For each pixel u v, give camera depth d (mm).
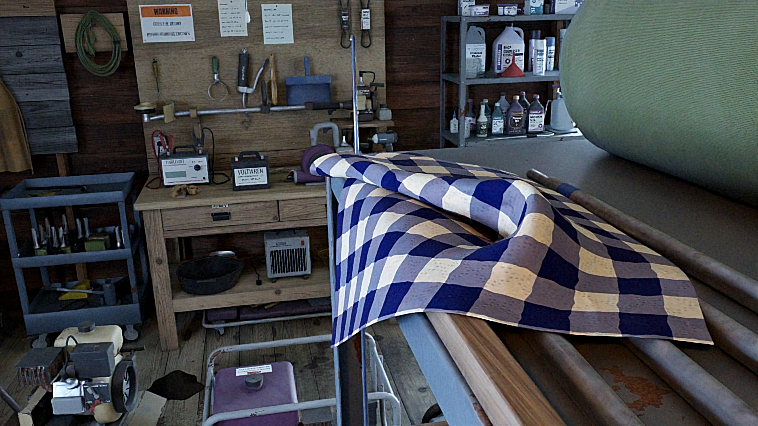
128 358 2351
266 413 2164
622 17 508
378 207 408
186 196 3425
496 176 482
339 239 469
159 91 3755
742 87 385
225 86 3819
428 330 292
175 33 3679
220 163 3938
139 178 3976
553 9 3778
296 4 3764
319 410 2322
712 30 412
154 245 3427
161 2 3620
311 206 3536
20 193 3618
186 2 3645
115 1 3664
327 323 3882
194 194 3436
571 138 3935
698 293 320
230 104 3855
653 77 462
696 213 439
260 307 3831
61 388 2162
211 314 3726
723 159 418
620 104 508
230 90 3831
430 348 286
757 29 379
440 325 278
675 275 307
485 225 375
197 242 4163
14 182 3838
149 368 3440
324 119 3992
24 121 3653
